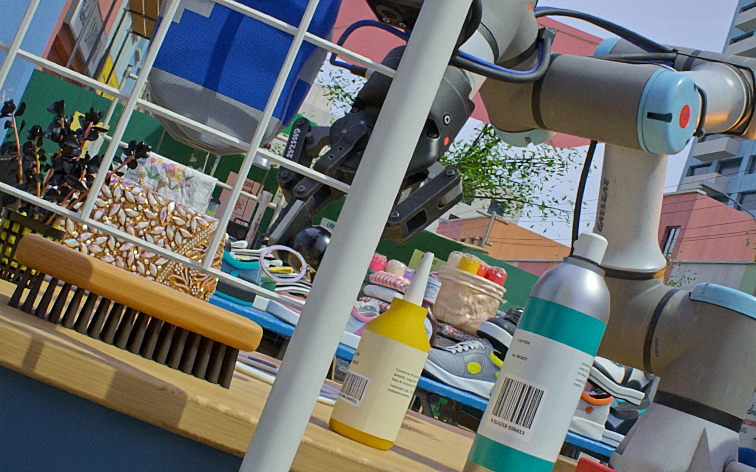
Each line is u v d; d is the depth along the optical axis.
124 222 0.919
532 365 0.606
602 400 2.242
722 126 0.906
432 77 0.497
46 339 0.508
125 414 0.532
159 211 0.945
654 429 0.961
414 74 0.495
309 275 0.683
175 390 0.519
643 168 1.002
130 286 0.590
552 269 0.628
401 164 0.494
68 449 0.526
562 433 0.609
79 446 0.527
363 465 0.534
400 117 0.493
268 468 0.475
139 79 0.479
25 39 10.645
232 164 12.147
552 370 0.603
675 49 0.945
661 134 0.753
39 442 0.523
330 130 0.742
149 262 0.942
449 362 2.265
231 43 0.510
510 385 0.611
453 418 4.554
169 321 0.600
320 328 0.482
